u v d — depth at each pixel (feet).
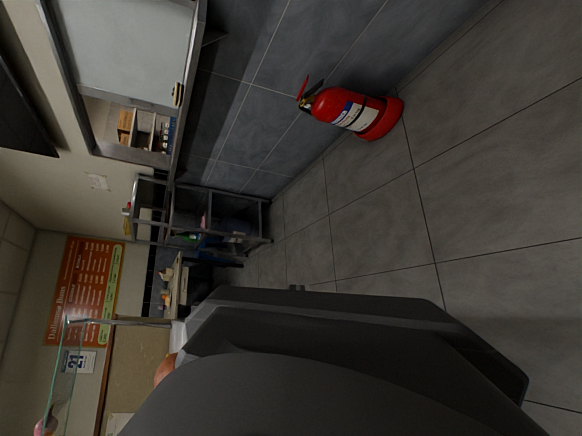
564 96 1.723
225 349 0.224
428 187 2.530
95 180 5.822
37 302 9.165
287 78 3.045
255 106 3.475
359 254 3.280
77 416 8.531
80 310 9.400
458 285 2.190
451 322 0.216
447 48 2.506
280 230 5.439
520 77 1.953
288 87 3.160
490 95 2.124
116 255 10.275
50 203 7.336
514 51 2.005
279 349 0.215
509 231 1.913
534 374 1.711
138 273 10.333
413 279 2.570
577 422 1.523
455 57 2.424
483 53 2.207
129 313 9.828
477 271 2.073
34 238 9.706
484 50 2.202
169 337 3.227
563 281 1.636
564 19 1.764
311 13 2.394
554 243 1.691
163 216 7.604
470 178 2.194
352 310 0.262
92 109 11.898
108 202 6.967
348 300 0.290
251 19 2.478
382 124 2.986
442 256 2.337
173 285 7.481
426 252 2.478
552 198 1.723
